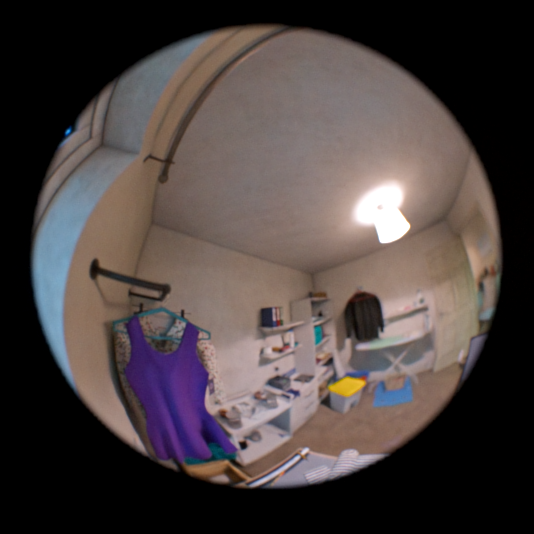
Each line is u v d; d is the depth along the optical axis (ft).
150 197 1.966
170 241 3.377
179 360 1.046
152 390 0.586
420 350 2.369
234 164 2.022
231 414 1.467
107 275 0.635
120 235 1.101
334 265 7.763
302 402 2.685
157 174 1.696
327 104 0.930
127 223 1.246
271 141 1.655
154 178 1.650
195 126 1.195
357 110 0.864
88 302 0.397
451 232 2.192
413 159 1.208
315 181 2.442
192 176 2.087
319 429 1.637
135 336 0.832
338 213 3.390
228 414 1.451
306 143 1.665
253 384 3.313
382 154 1.491
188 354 1.210
